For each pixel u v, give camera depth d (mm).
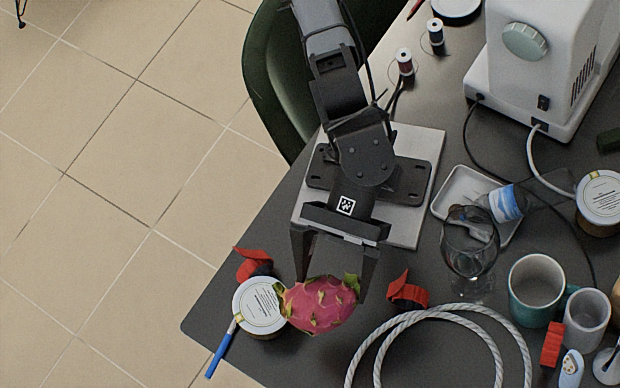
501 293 1278
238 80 2417
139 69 2504
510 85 1302
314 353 1296
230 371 2069
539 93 1270
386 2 1652
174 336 2135
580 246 1283
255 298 1273
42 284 2269
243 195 2262
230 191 2275
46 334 2204
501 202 1269
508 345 1243
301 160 1438
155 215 2288
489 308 1265
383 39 1507
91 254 2277
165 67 2487
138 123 2424
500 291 1280
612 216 1225
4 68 2618
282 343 1312
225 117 2374
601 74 1340
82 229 2315
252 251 1311
